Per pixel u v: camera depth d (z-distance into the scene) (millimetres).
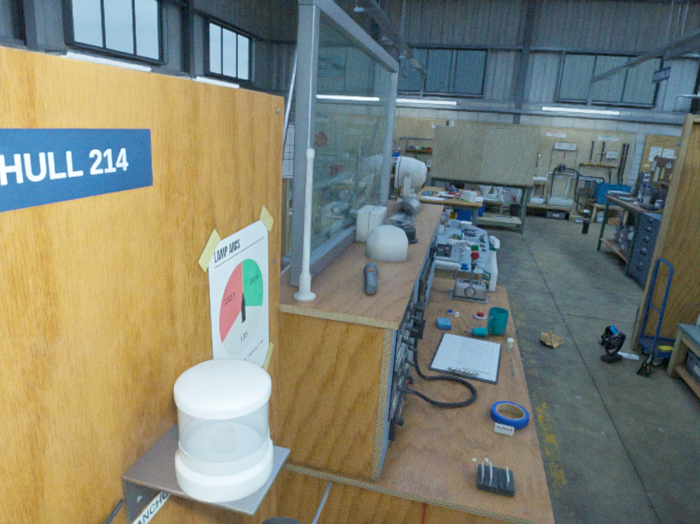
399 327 1035
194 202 439
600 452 2610
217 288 502
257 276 601
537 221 9818
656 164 6955
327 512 1110
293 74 978
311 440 1067
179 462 374
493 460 1140
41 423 295
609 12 9570
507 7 10018
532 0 9709
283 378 1043
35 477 294
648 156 9867
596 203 9911
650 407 3087
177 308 433
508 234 8328
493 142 8122
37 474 296
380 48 1588
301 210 1049
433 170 8502
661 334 3876
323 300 1023
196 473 361
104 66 310
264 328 646
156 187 381
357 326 965
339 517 1105
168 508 458
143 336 389
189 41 8240
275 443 754
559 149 10252
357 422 1024
